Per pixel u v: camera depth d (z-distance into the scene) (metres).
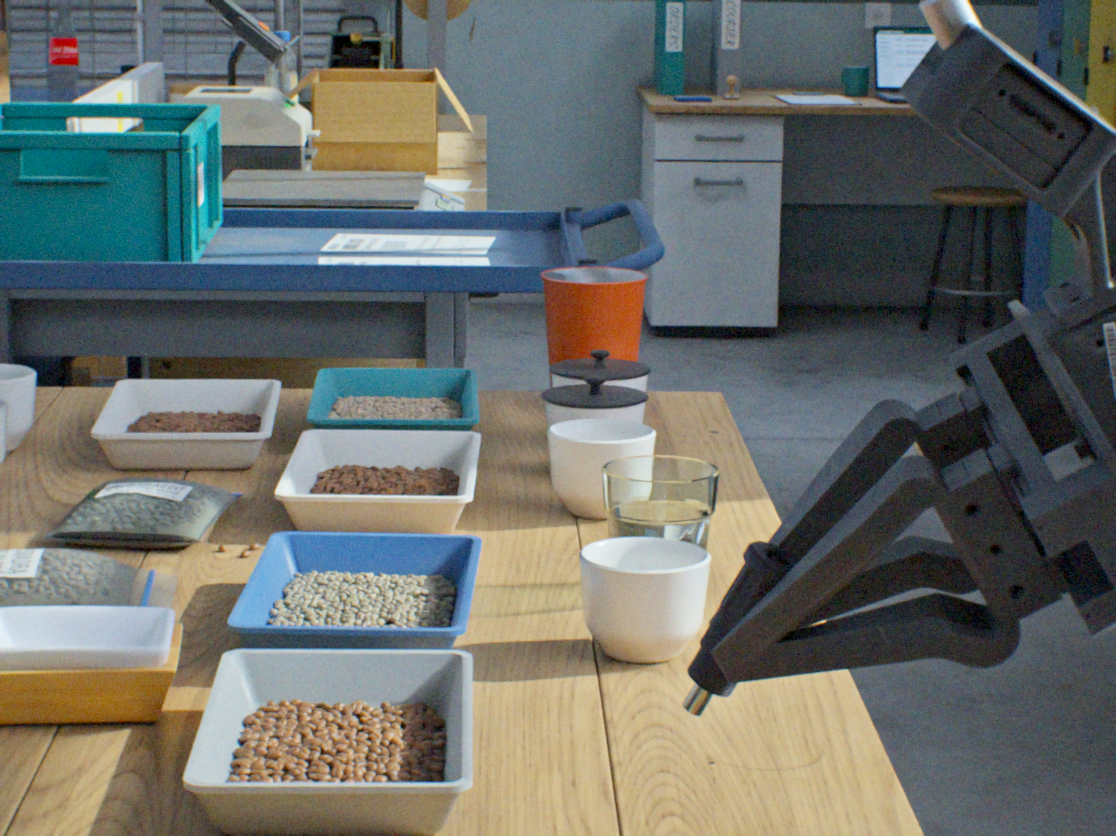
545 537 1.912
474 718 1.497
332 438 2.104
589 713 1.509
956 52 0.610
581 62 8.409
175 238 2.976
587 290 2.320
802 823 1.337
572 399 2.077
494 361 7.532
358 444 2.103
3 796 1.360
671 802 1.365
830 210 8.536
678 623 1.590
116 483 1.954
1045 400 0.712
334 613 1.651
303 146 4.146
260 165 3.991
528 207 8.504
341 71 4.656
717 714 1.511
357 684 1.503
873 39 8.100
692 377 7.330
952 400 0.682
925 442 0.672
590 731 1.477
